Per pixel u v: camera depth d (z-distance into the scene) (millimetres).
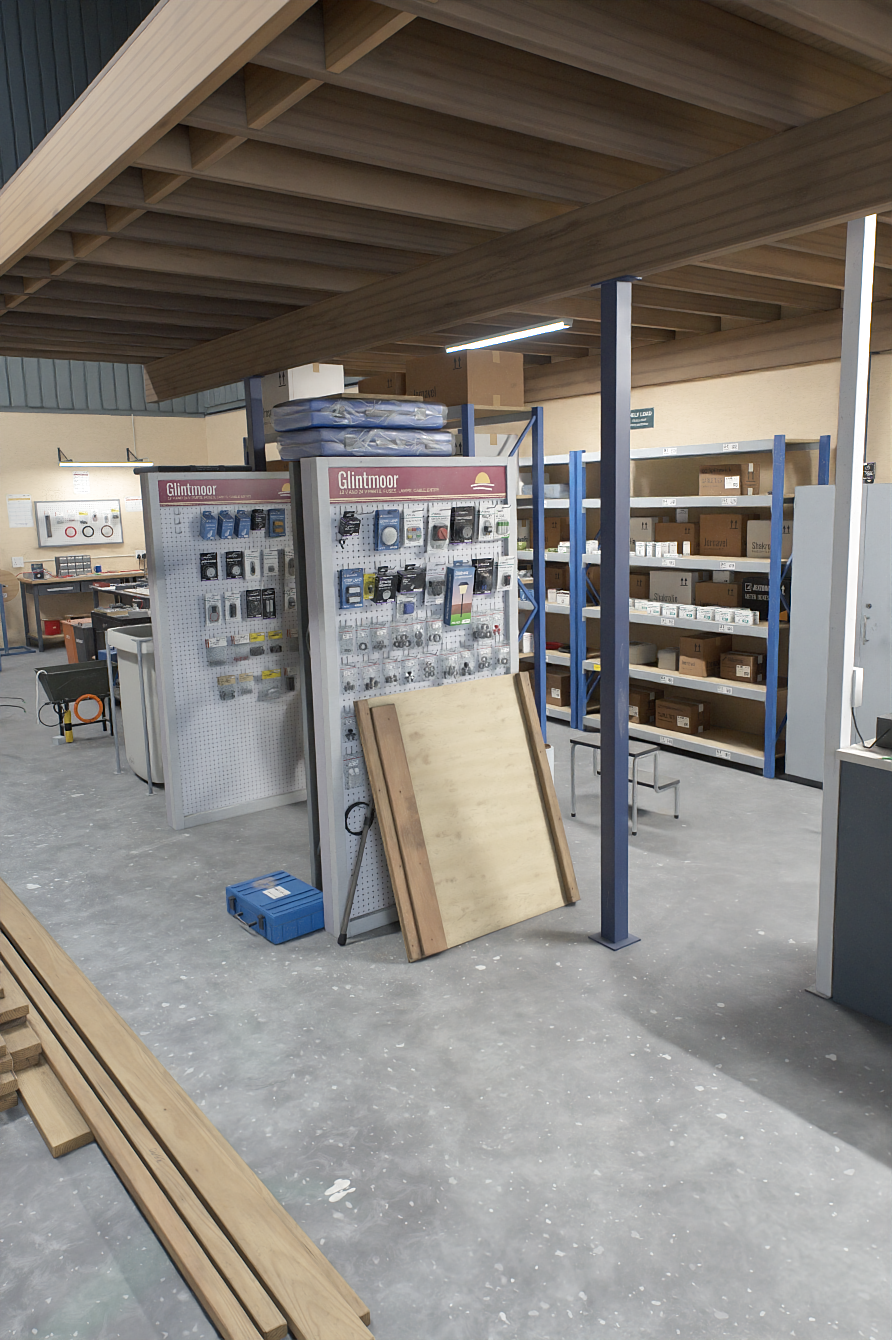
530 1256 2328
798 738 5828
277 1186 2586
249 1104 2935
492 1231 2408
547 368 7849
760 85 2727
